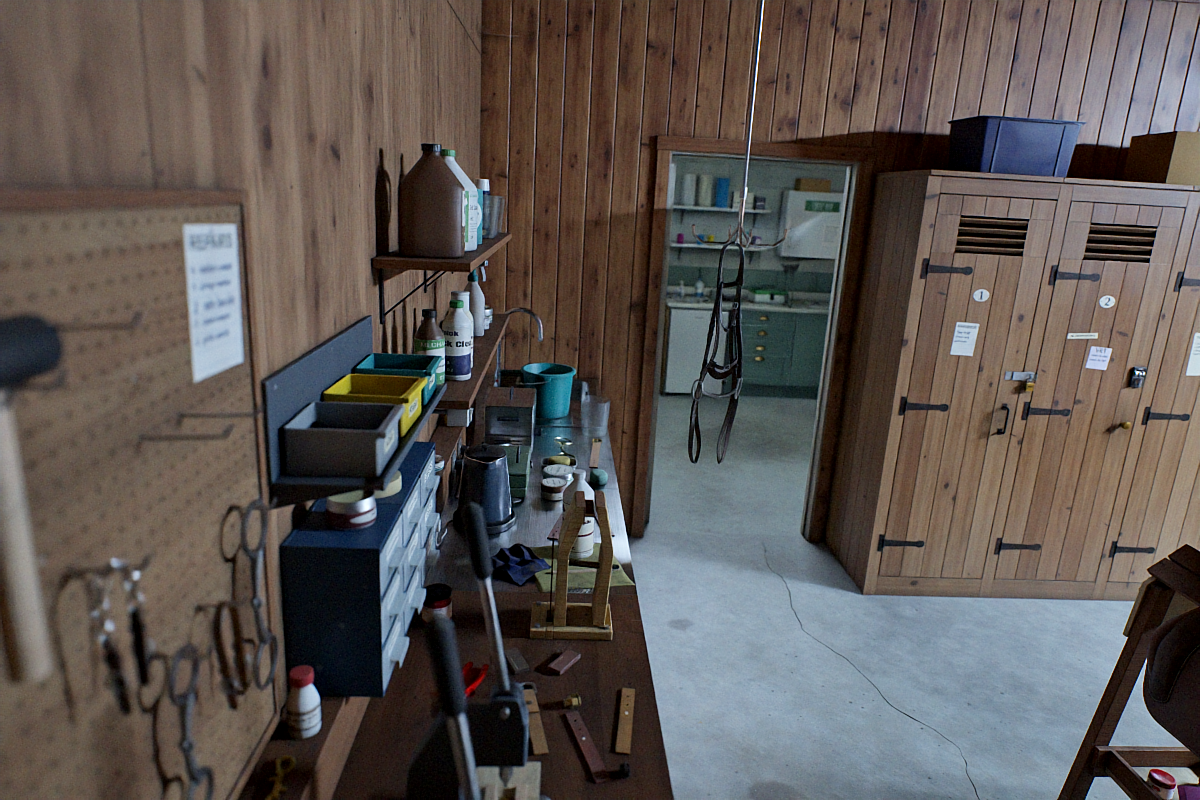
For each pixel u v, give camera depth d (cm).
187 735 78.6
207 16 88.2
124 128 72.5
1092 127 380.2
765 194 746.1
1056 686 309.7
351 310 154.3
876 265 374.8
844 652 325.6
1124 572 378.3
